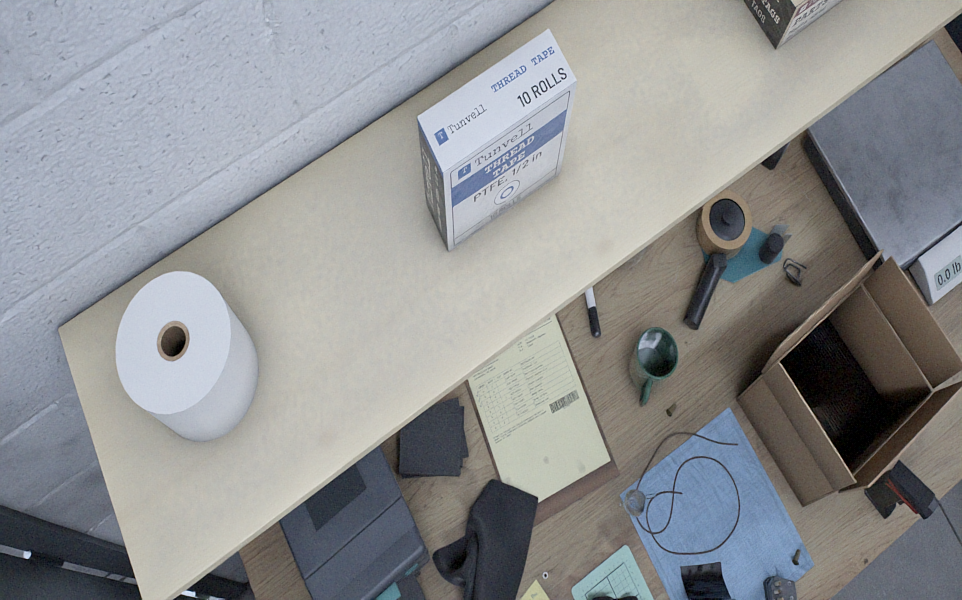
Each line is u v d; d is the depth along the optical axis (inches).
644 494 59.82
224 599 91.10
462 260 36.11
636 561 58.60
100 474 48.80
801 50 38.98
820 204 66.18
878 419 61.24
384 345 35.03
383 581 52.38
